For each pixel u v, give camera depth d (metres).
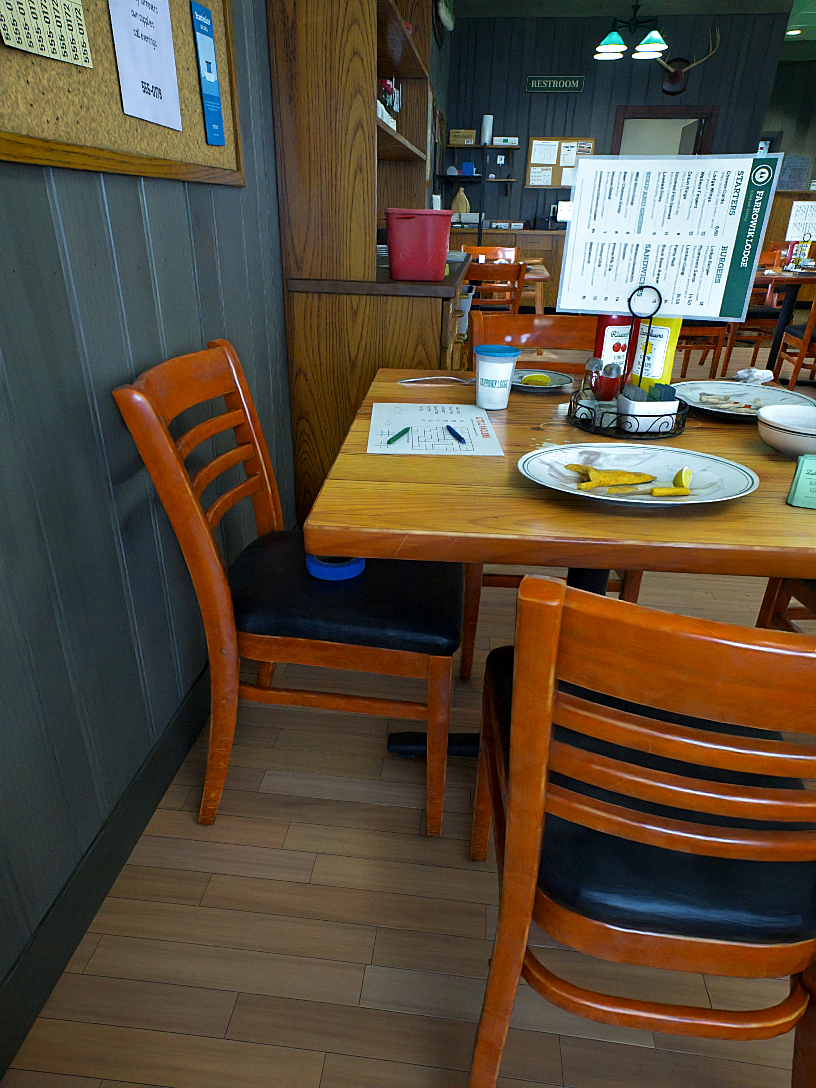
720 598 2.182
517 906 0.730
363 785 1.437
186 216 1.340
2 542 0.878
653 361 1.175
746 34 7.175
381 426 1.164
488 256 5.241
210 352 1.294
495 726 1.010
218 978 1.079
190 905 1.188
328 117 1.790
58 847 1.056
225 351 1.325
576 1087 0.962
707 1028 0.754
